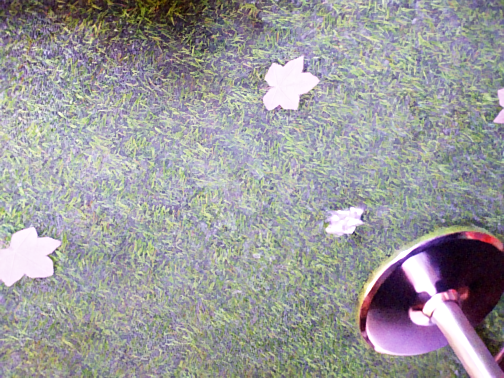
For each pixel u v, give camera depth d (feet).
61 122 4.395
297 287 5.642
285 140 4.907
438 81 5.003
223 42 4.415
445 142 5.298
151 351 5.563
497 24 4.895
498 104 5.250
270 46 4.515
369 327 5.869
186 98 4.536
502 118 5.248
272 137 4.855
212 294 5.417
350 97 4.872
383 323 5.879
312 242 5.446
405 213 5.543
